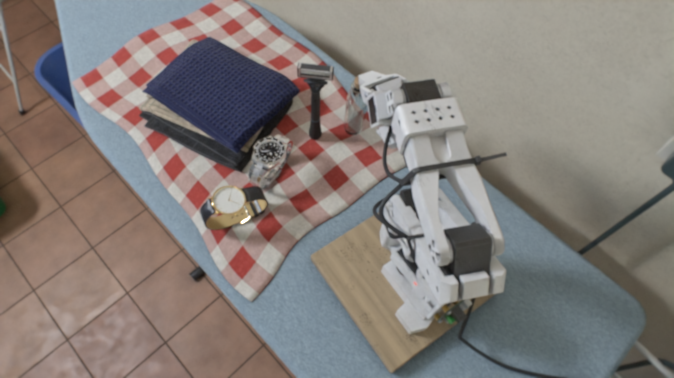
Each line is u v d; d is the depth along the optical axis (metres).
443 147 0.381
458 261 0.344
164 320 1.385
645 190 0.552
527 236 0.602
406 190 0.458
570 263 0.586
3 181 1.596
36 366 1.319
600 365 0.529
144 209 1.555
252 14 0.783
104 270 1.454
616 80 0.494
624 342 0.542
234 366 1.328
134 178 0.633
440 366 0.526
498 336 0.542
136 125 0.672
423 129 0.373
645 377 0.777
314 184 0.632
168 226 0.607
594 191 0.611
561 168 0.629
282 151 0.590
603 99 0.519
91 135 0.669
